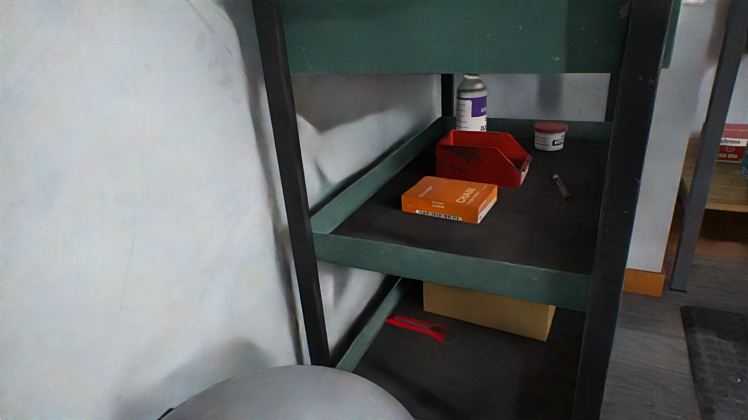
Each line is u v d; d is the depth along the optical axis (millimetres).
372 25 501
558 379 828
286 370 487
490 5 443
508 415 765
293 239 652
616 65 419
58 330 417
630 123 415
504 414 768
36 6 371
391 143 1049
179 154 516
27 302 390
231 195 598
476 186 799
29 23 368
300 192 613
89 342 445
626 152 426
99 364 457
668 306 1206
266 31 537
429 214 773
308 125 739
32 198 385
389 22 492
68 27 395
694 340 1081
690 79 1032
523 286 546
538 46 440
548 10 424
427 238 703
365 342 937
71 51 399
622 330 1136
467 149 864
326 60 541
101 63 424
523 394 803
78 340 435
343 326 935
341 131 837
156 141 487
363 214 798
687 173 1329
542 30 433
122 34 439
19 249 380
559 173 906
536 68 448
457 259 570
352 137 878
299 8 529
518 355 889
